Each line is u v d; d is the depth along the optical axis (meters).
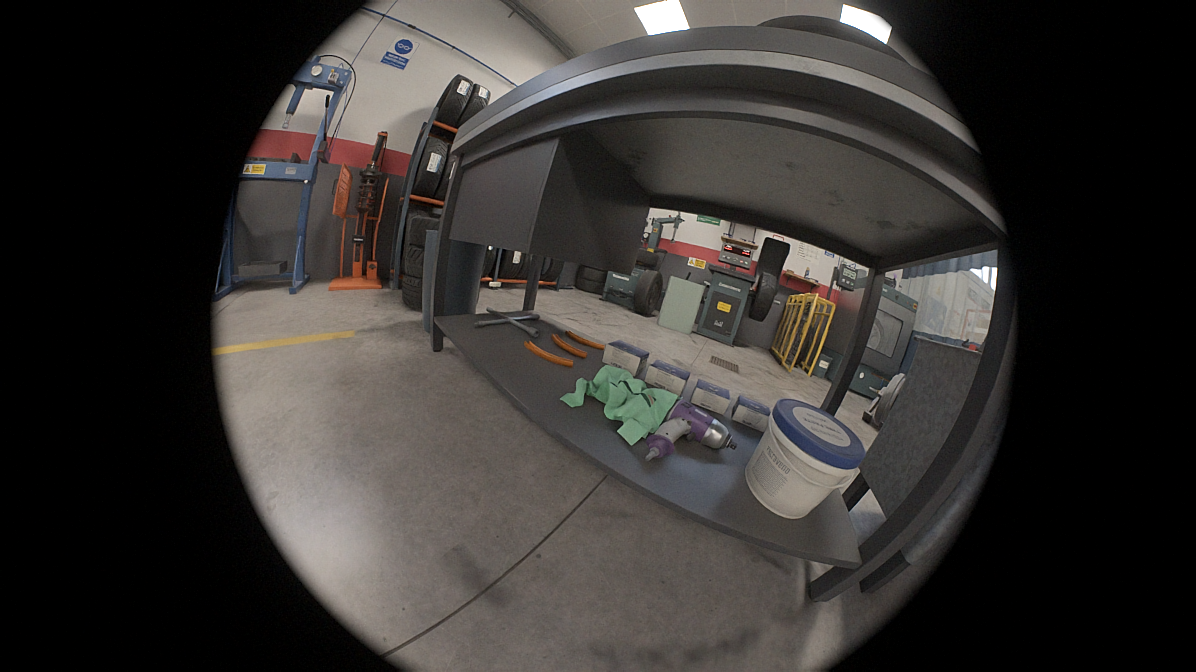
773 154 0.315
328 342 0.486
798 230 0.572
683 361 1.579
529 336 0.852
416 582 0.125
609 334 1.774
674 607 0.199
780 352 2.488
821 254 2.502
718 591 0.223
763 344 3.124
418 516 0.235
